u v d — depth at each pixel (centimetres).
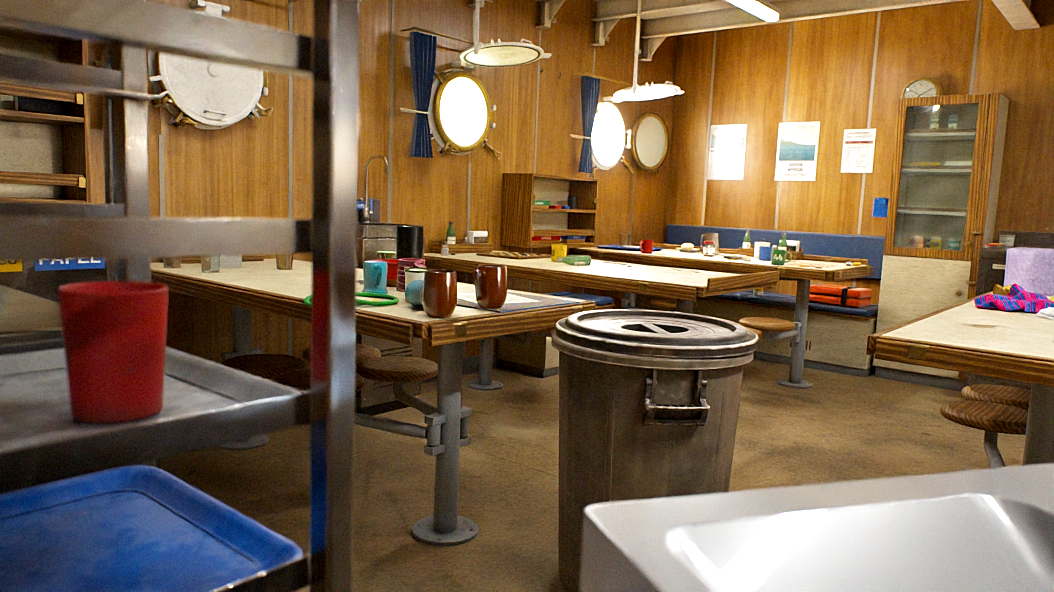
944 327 218.7
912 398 448.8
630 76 566.6
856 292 498.2
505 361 481.0
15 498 70.2
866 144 525.5
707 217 606.1
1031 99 463.4
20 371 68.5
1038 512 56.9
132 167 76.4
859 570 51.3
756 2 447.8
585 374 188.9
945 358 187.4
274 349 361.8
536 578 216.4
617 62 551.8
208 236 50.1
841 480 305.9
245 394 62.9
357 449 319.5
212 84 317.4
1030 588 53.0
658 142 590.4
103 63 78.6
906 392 463.4
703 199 607.0
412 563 222.2
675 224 624.8
